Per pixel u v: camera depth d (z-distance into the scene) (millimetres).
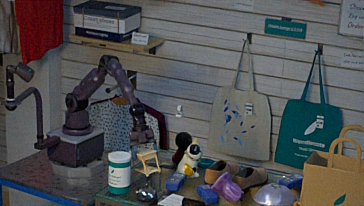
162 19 4538
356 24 4116
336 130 4319
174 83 4633
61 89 4936
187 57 4546
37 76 4821
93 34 4479
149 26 4569
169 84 4647
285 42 4302
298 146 4418
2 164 5310
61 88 4934
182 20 4481
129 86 3448
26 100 4911
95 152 3893
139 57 4660
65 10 4737
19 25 4179
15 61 4843
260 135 4484
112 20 4406
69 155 3800
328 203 3036
